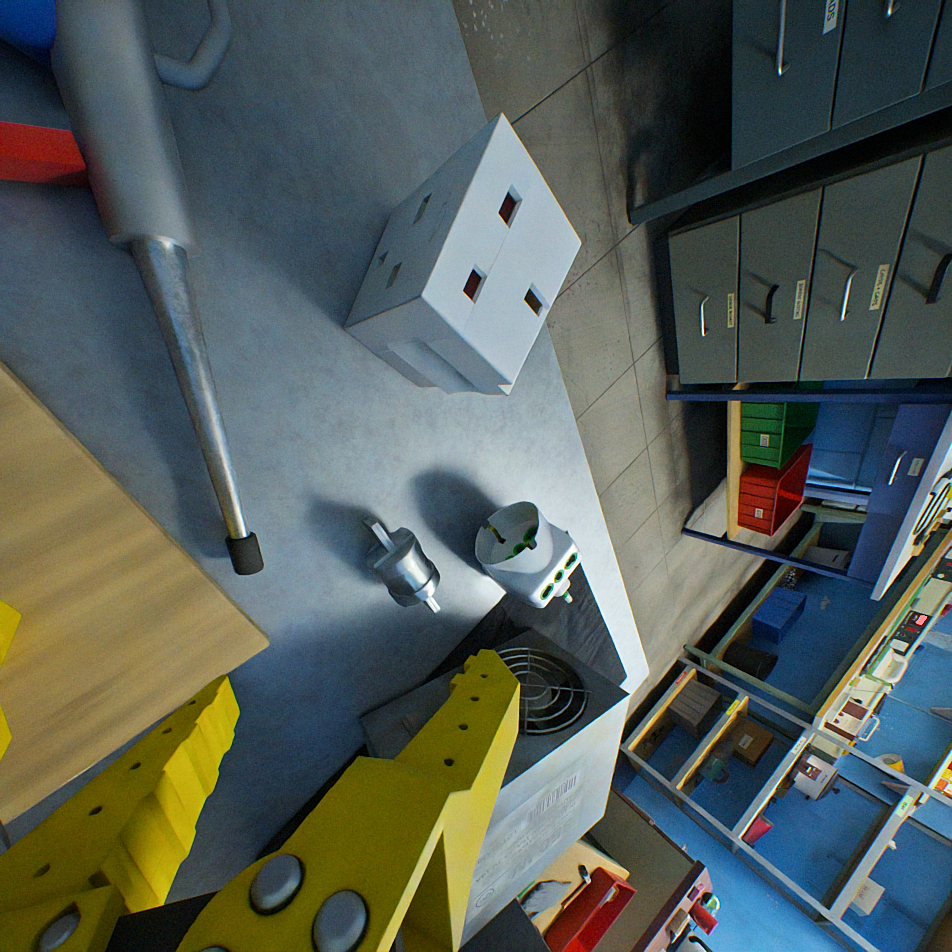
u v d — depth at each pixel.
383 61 0.128
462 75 0.142
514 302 0.115
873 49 0.697
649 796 3.004
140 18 0.089
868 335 1.043
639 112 1.089
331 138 0.129
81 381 0.118
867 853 1.953
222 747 0.100
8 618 0.118
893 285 0.947
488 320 0.113
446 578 0.232
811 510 3.168
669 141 1.180
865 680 2.666
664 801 2.939
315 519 0.175
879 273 0.948
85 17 0.083
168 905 0.050
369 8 0.122
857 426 1.706
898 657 2.416
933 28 0.646
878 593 1.568
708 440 1.994
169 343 0.116
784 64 0.775
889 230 0.890
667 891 1.366
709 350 1.364
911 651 2.636
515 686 0.094
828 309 1.063
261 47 0.113
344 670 0.216
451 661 0.261
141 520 0.132
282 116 0.120
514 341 0.120
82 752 0.150
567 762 0.219
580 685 0.252
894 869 2.230
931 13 0.638
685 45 1.088
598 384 1.408
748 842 2.322
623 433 1.594
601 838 1.553
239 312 0.133
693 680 2.925
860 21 0.687
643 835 1.495
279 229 0.130
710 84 1.182
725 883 2.519
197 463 0.142
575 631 0.338
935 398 1.058
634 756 2.718
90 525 0.125
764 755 2.824
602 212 1.146
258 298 0.134
